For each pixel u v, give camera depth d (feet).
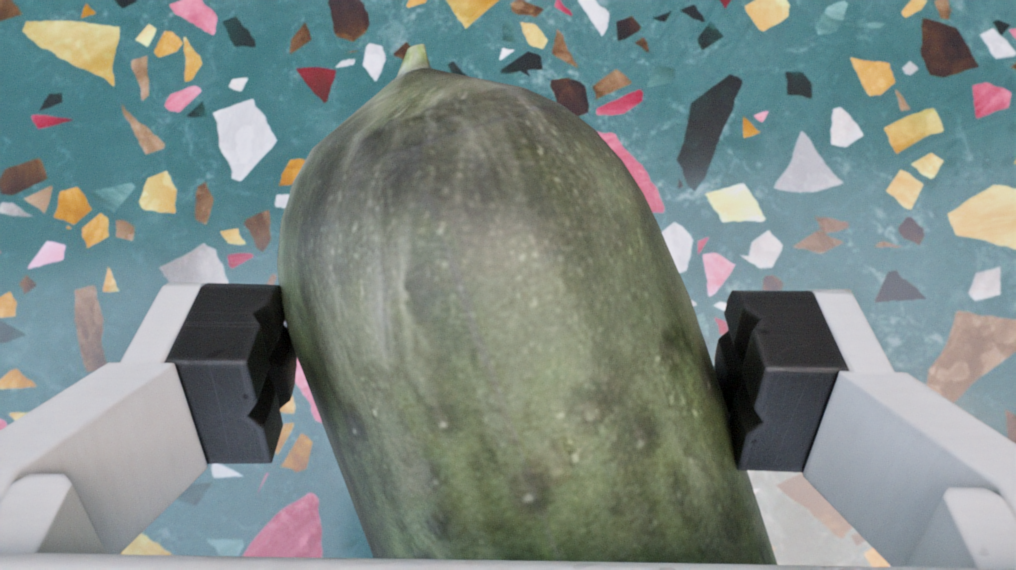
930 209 0.944
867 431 0.296
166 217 0.972
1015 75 0.978
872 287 0.927
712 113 0.979
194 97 1.005
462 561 0.210
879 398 0.288
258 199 0.973
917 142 0.963
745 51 0.995
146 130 0.997
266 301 0.334
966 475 0.263
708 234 0.946
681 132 0.975
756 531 0.342
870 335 0.316
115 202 0.978
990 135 0.962
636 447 0.302
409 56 0.358
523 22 1.013
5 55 1.026
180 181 0.981
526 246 0.284
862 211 0.946
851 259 0.934
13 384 0.933
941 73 0.981
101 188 0.982
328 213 0.304
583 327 0.293
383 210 0.290
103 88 1.011
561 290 0.289
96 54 1.022
